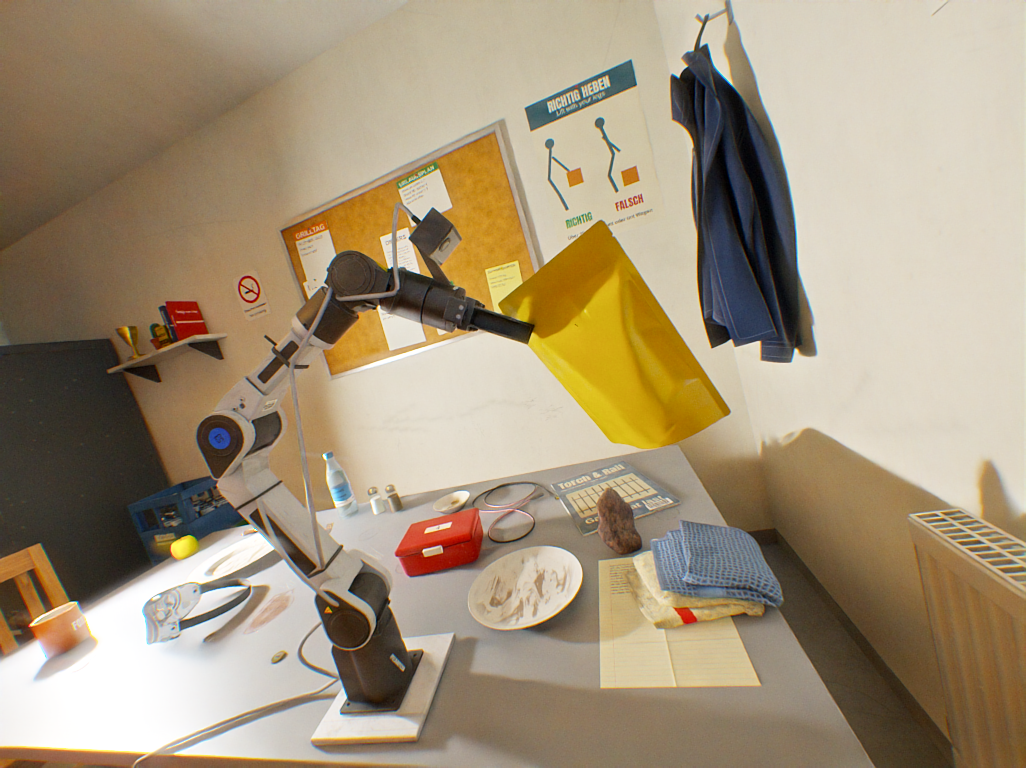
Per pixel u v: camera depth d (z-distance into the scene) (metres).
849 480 0.936
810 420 1.052
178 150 1.995
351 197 1.783
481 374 1.804
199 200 2.018
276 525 0.493
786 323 0.966
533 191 1.603
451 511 1.044
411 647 0.594
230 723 0.564
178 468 2.413
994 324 0.494
